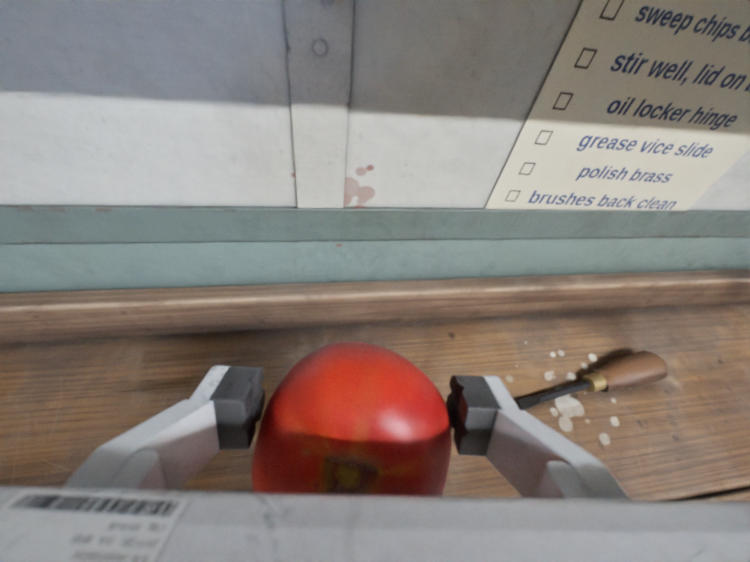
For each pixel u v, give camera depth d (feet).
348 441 0.267
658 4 0.590
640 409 1.012
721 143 0.838
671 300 1.297
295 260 0.942
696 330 1.270
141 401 0.872
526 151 0.777
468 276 1.108
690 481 0.880
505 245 1.019
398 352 1.061
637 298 1.247
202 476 0.772
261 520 0.165
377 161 0.749
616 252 1.124
